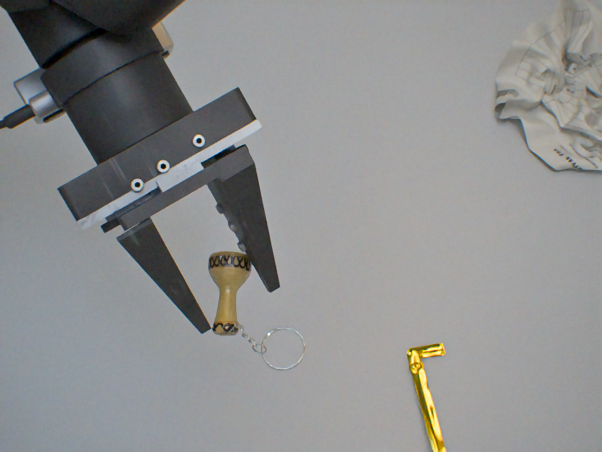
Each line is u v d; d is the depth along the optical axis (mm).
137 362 800
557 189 877
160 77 469
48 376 794
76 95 461
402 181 879
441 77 931
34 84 532
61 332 811
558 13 888
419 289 832
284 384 793
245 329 814
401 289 832
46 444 769
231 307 535
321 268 840
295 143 896
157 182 454
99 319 816
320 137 899
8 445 768
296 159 888
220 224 858
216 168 463
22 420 777
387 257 845
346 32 954
